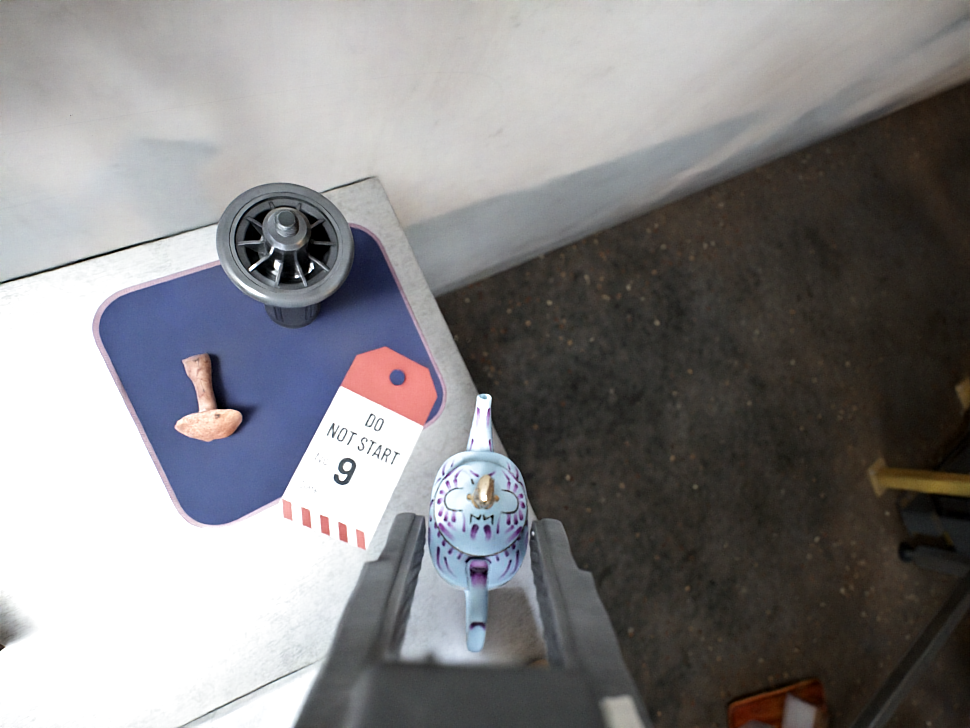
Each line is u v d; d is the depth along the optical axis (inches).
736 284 70.38
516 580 14.94
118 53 6.97
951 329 90.10
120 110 7.98
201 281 12.58
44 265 11.44
